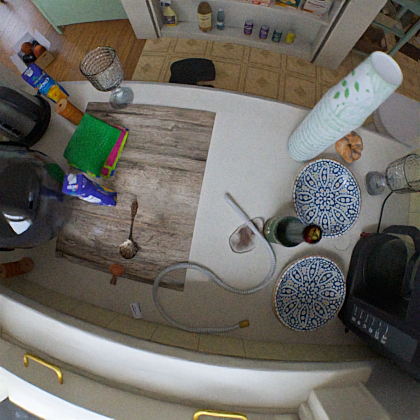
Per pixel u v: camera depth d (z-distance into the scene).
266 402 0.306
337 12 0.946
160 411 0.279
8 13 1.547
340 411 0.244
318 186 0.522
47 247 0.526
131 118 0.534
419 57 1.490
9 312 0.314
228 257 0.523
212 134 0.533
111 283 0.504
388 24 0.994
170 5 1.263
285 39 1.382
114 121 0.534
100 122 0.485
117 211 0.525
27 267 0.497
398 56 1.486
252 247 0.523
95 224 0.525
